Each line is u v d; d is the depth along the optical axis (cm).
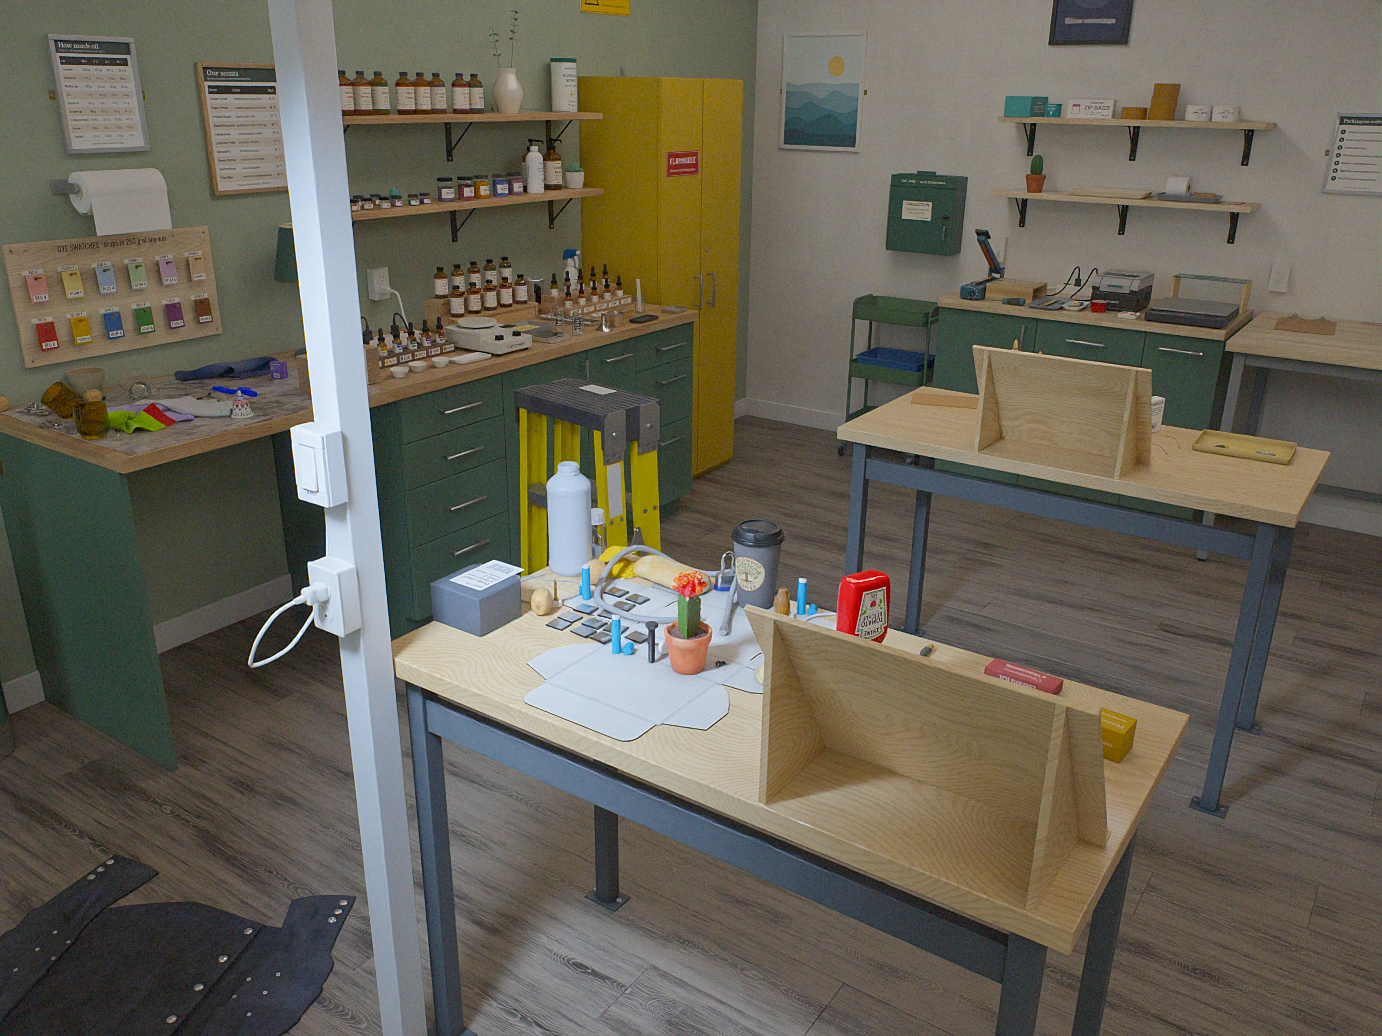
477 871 271.3
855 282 591.7
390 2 393.3
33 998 231.4
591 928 253.5
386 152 405.6
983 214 543.3
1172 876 273.0
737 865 163.3
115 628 302.7
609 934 251.7
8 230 307.4
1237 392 430.9
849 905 153.4
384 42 394.8
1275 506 266.3
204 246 353.8
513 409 390.5
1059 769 127.2
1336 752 325.6
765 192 606.2
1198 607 416.4
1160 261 504.6
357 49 386.4
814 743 161.8
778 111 588.2
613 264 497.1
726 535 477.0
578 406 318.2
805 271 606.4
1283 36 454.1
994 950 141.9
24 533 317.4
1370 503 485.2
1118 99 495.1
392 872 200.5
